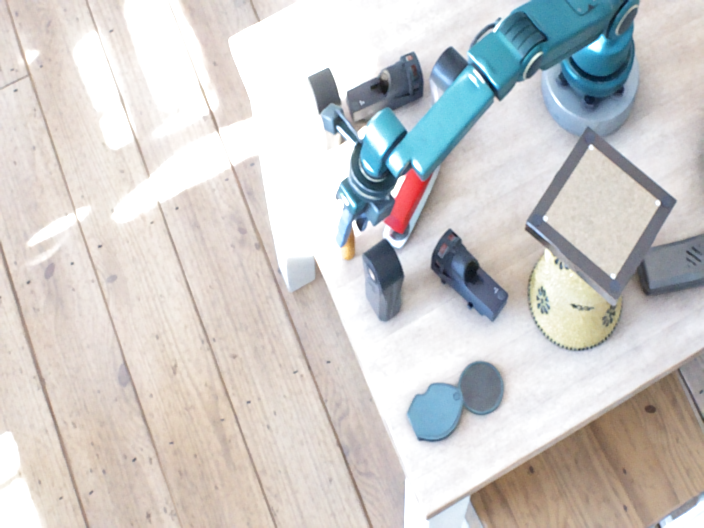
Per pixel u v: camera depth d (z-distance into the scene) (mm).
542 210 1611
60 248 2694
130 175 2747
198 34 2859
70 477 2536
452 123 1557
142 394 2586
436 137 1557
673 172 1899
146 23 2870
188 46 2851
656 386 2099
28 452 2549
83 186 2740
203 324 2642
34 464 2541
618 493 2042
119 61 2839
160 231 2703
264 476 2527
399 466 2529
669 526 2045
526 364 1805
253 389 2586
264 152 2207
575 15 1648
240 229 2702
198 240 2695
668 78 1951
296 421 2563
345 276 1853
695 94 1942
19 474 2534
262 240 2698
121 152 2765
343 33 1985
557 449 2067
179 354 2612
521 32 1577
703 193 1887
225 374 2597
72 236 2703
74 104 2805
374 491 2514
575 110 1883
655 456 2060
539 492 2045
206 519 2500
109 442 2554
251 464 2537
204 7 2881
